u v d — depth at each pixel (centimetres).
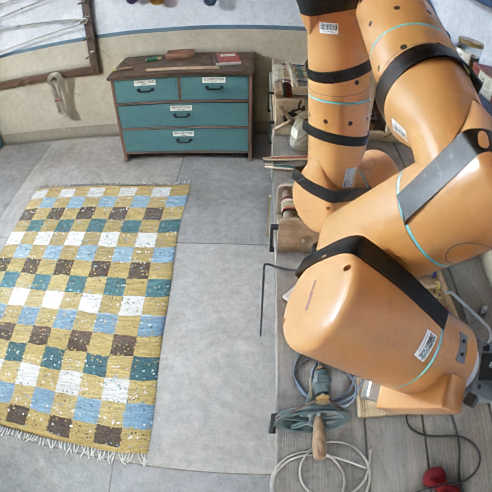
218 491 128.8
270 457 139.8
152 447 141.7
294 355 90.6
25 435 138.4
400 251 31.7
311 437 75.4
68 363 167.4
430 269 32.0
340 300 28.7
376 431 75.4
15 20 234.8
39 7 230.0
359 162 65.2
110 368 167.3
